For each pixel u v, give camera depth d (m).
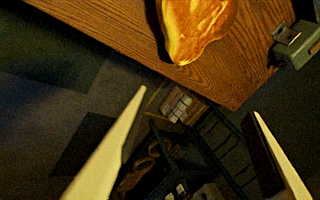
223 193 1.607
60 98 1.223
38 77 1.071
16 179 1.541
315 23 0.364
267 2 0.330
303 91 1.453
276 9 0.351
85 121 1.440
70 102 1.275
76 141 1.544
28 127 1.265
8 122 1.180
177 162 2.217
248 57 0.412
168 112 1.665
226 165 1.747
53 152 1.520
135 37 0.265
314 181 1.259
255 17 0.341
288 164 0.051
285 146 1.439
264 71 0.480
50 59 1.033
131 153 2.047
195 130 1.877
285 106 1.516
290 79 1.546
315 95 1.389
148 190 2.469
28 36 0.921
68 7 0.208
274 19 0.367
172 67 0.333
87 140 1.593
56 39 0.981
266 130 0.062
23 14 0.857
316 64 1.439
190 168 2.049
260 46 0.404
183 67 0.345
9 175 1.479
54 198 1.967
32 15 0.874
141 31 0.263
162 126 1.962
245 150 1.654
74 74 1.148
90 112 1.407
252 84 0.498
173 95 1.597
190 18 0.227
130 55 0.280
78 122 1.423
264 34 0.383
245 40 0.370
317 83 1.400
